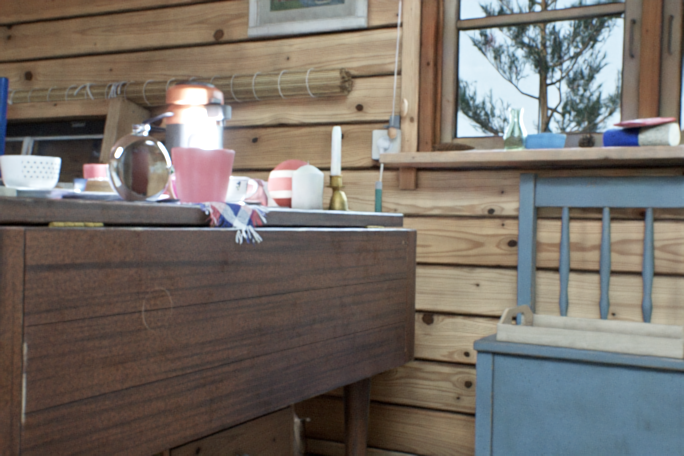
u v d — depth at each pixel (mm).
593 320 2089
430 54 2420
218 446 1530
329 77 2471
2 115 2764
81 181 1584
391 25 2482
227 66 2745
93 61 3011
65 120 2914
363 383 1843
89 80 3021
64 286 964
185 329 1161
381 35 2490
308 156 2606
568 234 2199
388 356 1772
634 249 2164
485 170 2346
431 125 2420
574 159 2065
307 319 1462
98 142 3003
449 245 2393
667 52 2153
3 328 892
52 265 948
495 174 2330
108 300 1027
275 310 1368
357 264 1631
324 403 2583
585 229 2219
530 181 2228
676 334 1997
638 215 2159
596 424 1839
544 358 1889
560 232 2249
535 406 1899
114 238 1033
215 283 1220
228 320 1251
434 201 2414
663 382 1776
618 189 2134
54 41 3097
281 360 1388
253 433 1631
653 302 2143
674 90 2169
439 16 2437
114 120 2752
